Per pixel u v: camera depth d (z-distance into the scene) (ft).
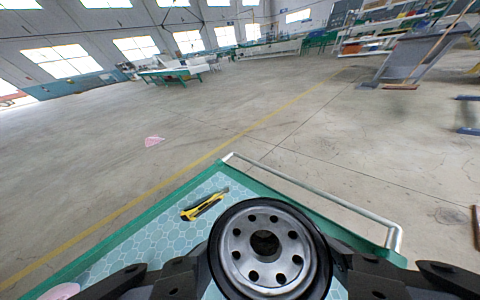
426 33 6.404
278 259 0.227
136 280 0.171
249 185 1.463
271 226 0.256
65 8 28.736
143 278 0.180
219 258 0.235
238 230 0.273
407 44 6.737
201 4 44.340
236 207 0.270
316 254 0.219
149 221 1.318
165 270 0.177
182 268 0.178
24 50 28.642
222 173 1.659
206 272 0.227
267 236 0.374
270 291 0.206
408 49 6.833
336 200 1.113
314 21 58.071
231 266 0.229
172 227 1.230
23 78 29.657
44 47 30.017
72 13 29.585
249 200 0.281
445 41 6.071
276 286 0.209
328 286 0.195
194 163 5.284
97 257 1.136
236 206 0.271
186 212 1.263
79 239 3.573
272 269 0.221
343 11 51.964
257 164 1.581
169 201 1.465
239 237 0.253
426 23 8.144
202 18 47.115
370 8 12.539
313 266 0.211
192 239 1.123
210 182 1.576
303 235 0.240
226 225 0.261
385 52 13.877
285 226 0.253
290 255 0.228
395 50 7.018
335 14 53.732
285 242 0.239
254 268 0.225
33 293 0.991
